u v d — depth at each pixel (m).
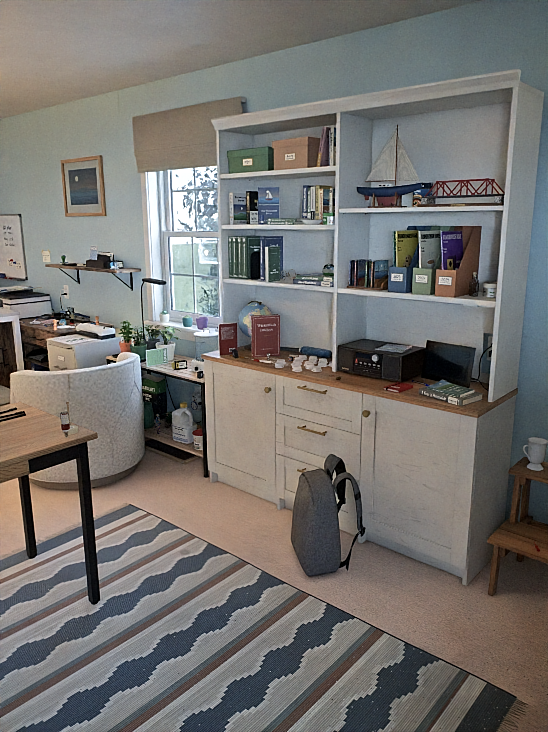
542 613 2.393
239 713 1.910
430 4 2.551
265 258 3.163
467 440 2.429
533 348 2.630
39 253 5.317
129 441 3.606
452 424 2.460
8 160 5.384
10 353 5.028
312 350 3.317
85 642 2.235
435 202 2.677
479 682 2.032
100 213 4.555
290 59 3.198
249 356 3.340
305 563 2.607
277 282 3.176
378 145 2.919
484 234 2.656
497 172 2.572
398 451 2.667
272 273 3.203
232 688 2.012
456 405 2.444
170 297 4.373
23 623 2.342
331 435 2.895
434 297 2.572
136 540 2.945
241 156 3.198
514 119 2.228
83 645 2.219
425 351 2.852
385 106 2.575
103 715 1.905
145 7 2.569
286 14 2.666
